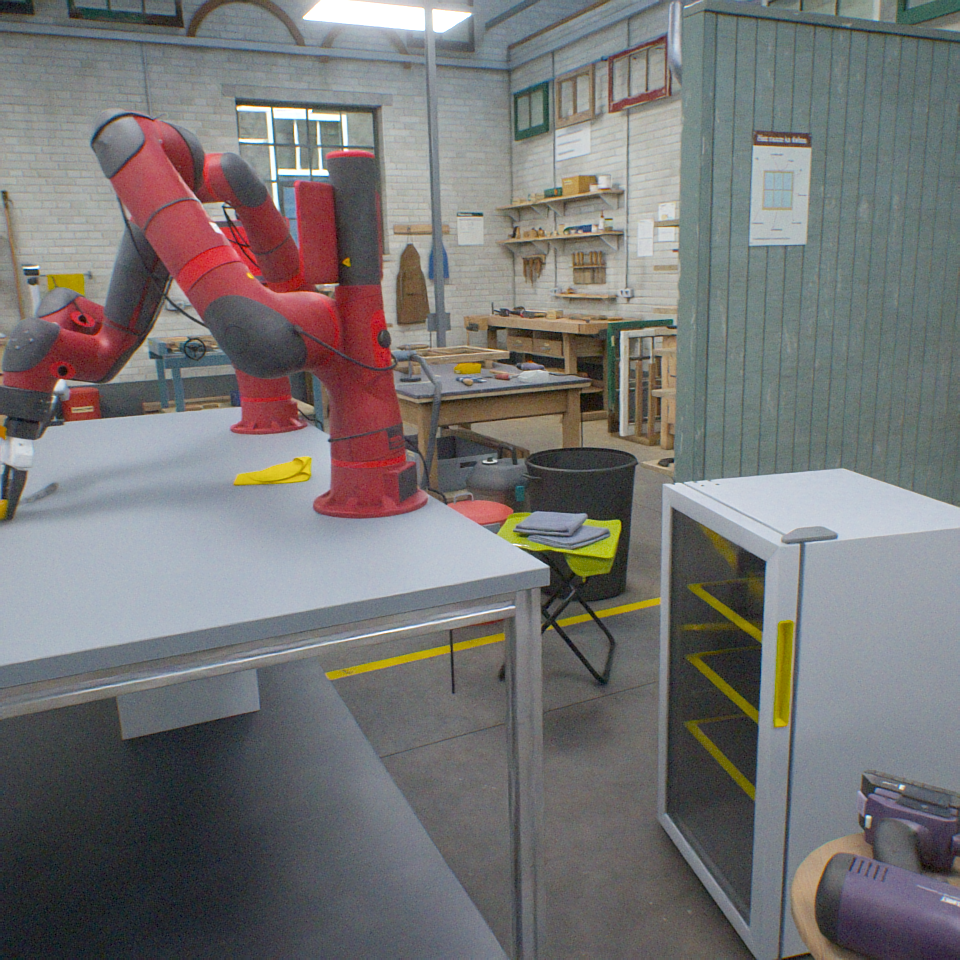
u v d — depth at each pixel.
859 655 1.609
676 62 5.743
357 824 1.823
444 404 4.377
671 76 6.768
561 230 8.311
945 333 4.029
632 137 7.433
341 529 1.478
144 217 1.403
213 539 1.443
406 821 1.828
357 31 8.343
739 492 1.884
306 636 1.145
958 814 1.056
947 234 3.912
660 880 1.975
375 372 1.545
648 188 7.330
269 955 1.478
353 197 1.480
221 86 7.915
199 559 1.343
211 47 7.820
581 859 2.053
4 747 2.168
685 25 3.230
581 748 2.527
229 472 1.936
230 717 2.282
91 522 1.567
